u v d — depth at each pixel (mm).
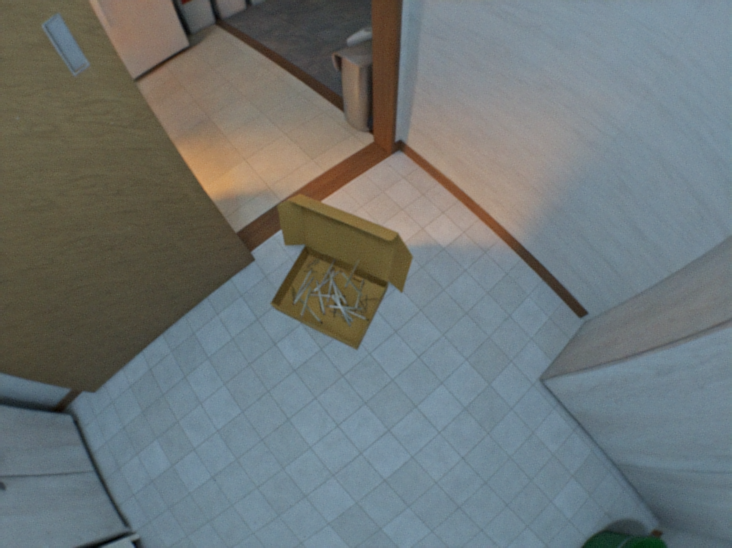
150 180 655
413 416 992
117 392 1012
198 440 959
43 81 329
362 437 970
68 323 717
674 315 517
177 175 703
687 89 393
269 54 1762
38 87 328
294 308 1134
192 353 1075
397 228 1249
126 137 537
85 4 293
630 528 779
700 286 483
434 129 1136
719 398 382
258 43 1831
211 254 1002
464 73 850
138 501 859
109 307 812
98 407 985
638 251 731
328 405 1010
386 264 1025
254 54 1773
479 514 862
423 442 960
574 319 1097
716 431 408
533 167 884
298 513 876
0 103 284
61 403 936
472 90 873
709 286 448
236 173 1377
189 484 899
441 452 946
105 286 753
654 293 692
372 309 1128
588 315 1055
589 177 740
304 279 1174
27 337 615
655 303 646
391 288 1158
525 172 923
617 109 559
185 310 1105
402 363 1058
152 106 1631
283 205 961
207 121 1531
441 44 833
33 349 653
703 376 405
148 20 1486
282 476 922
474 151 1048
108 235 662
